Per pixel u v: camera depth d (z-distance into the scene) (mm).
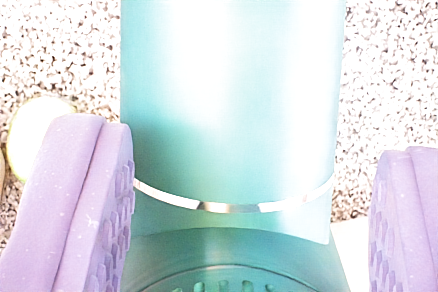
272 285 106
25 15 504
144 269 115
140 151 123
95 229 87
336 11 119
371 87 561
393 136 584
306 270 115
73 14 508
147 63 118
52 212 89
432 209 92
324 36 118
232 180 117
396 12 532
